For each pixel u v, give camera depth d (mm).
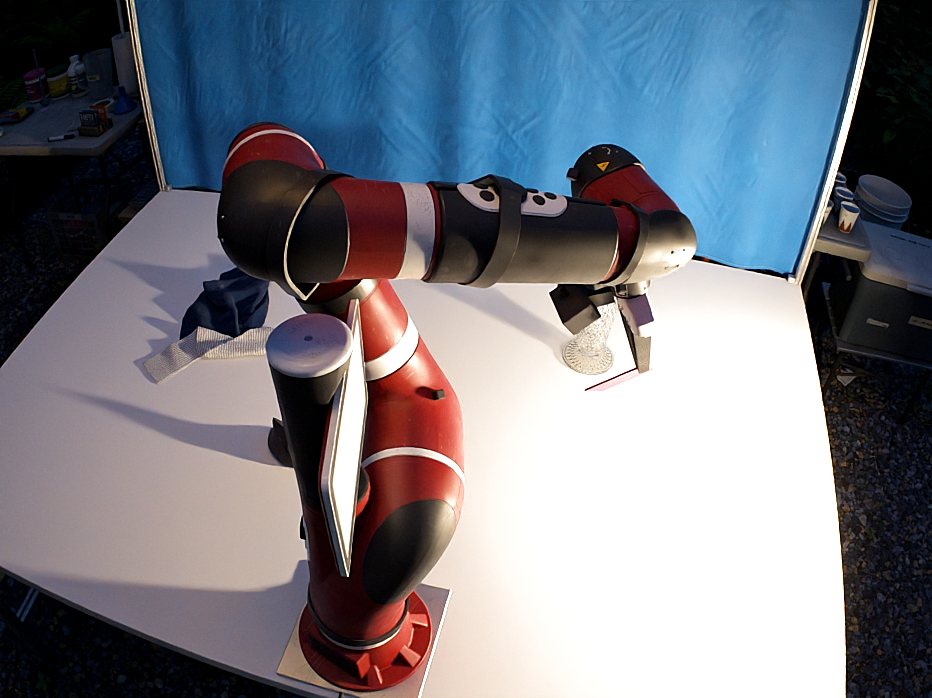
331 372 642
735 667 1026
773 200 1668
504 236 634
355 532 813
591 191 807
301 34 1662
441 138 1799
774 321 1658
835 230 2046
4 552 1133
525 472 1327
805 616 1085
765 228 1726
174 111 1911
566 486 1304
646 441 1382
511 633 1088
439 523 818
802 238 1710
